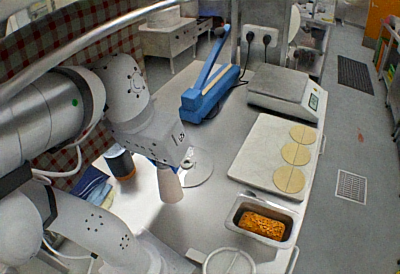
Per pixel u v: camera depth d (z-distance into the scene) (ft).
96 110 0.753
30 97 0.490
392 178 5.590
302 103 2.898
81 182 2.210
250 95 3.136
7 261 0.381
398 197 5.071
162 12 8.681
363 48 13.575
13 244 0.402
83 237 0.960
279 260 1.710
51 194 1.008
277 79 3.210
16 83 0.346
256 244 1.838
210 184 2.325
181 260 1.710
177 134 1.238
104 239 0.961
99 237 0.955
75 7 1.088
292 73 3.355
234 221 1.874
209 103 3.050
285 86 3.071
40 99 0.521
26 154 0.493
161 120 1.197
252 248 1.812
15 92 0.351
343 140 6.876
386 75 9.207
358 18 17.479
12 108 0.427
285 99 2.962
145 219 2.026
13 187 0.436
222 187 2.295
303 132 2.755
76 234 0.969
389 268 3.648
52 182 1.294
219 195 2.227
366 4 16.120
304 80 3.207
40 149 0.555
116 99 0.951
